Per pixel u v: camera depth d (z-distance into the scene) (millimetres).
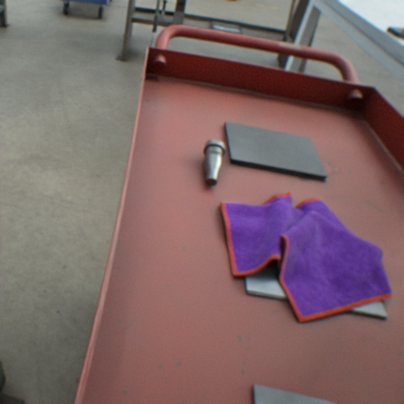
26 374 996
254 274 363
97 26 3197
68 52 2739
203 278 368
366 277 339
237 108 635
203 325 326
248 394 273
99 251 1349
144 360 303
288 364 290
